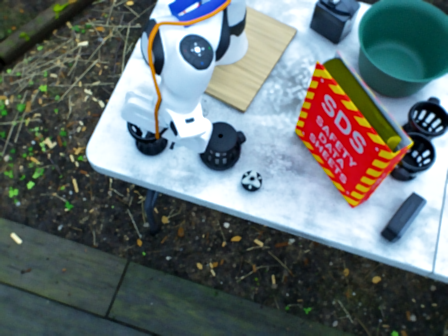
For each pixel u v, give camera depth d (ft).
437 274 4.010
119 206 6.679
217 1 3.209
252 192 4.213
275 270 6.412
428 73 4.674
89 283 6.250
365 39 4.681
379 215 4.176
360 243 4.072
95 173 6.844
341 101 3.506
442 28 4.480
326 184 4.270
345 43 4.882
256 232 6.609
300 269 6.430
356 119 3.445
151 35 3.107
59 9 7.646
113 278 6.286
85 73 7.491
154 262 6.403
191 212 6.679
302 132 4.327
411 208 3.983
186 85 3.094
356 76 3.514
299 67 4.746
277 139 4.426
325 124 3.882
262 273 6.391
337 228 4.116
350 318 6.209
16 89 7.317
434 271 4.006
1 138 6.984
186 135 3.332
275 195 4.211
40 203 6.635
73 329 6.019
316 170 4.320
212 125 4.066
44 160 6.894
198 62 3.003
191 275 6.355
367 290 6.362
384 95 4.658
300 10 5.026
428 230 4.141
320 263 6.475
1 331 5.976
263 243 6.548
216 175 4.262
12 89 7.319
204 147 3.669
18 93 7.278
